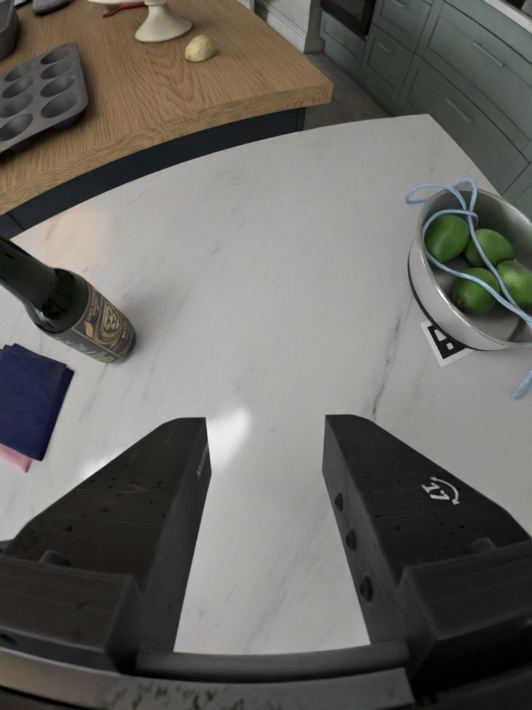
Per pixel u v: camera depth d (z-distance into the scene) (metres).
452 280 0.384
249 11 0.515
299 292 0.374
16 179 0.360
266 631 0.274
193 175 0.421
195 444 0.092
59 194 0.445
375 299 0.375
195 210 0.403
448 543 0.052
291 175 0.424
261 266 0.382
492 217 0.373
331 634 0.274
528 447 0.332
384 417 0.339
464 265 0.391
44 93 0.387
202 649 0.265
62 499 0.063
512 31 0.740
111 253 0.383
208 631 0.271
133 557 0.050
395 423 0.337
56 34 0.504
